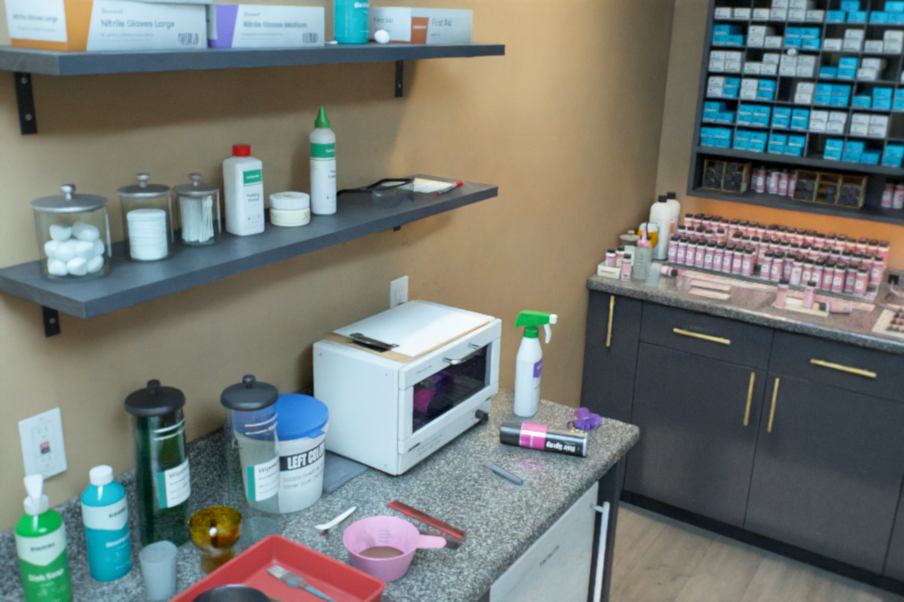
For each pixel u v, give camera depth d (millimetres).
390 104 2016
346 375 1774
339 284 1990
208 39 1358
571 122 2829
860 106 2917
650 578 2990
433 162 2210
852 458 2843
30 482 1303
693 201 3536
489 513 1671
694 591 2930
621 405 3268
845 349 2771
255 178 1516
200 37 1319
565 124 2795
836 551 2948
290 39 1471
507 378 2807
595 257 3220
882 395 2743
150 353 1574
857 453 2830
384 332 1867
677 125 3497
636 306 3136
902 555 2830
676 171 3545
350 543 1501
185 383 1658
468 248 2440
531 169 2661
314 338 1953
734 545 3194
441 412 1888
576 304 3158
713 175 3319
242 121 1648
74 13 1138
